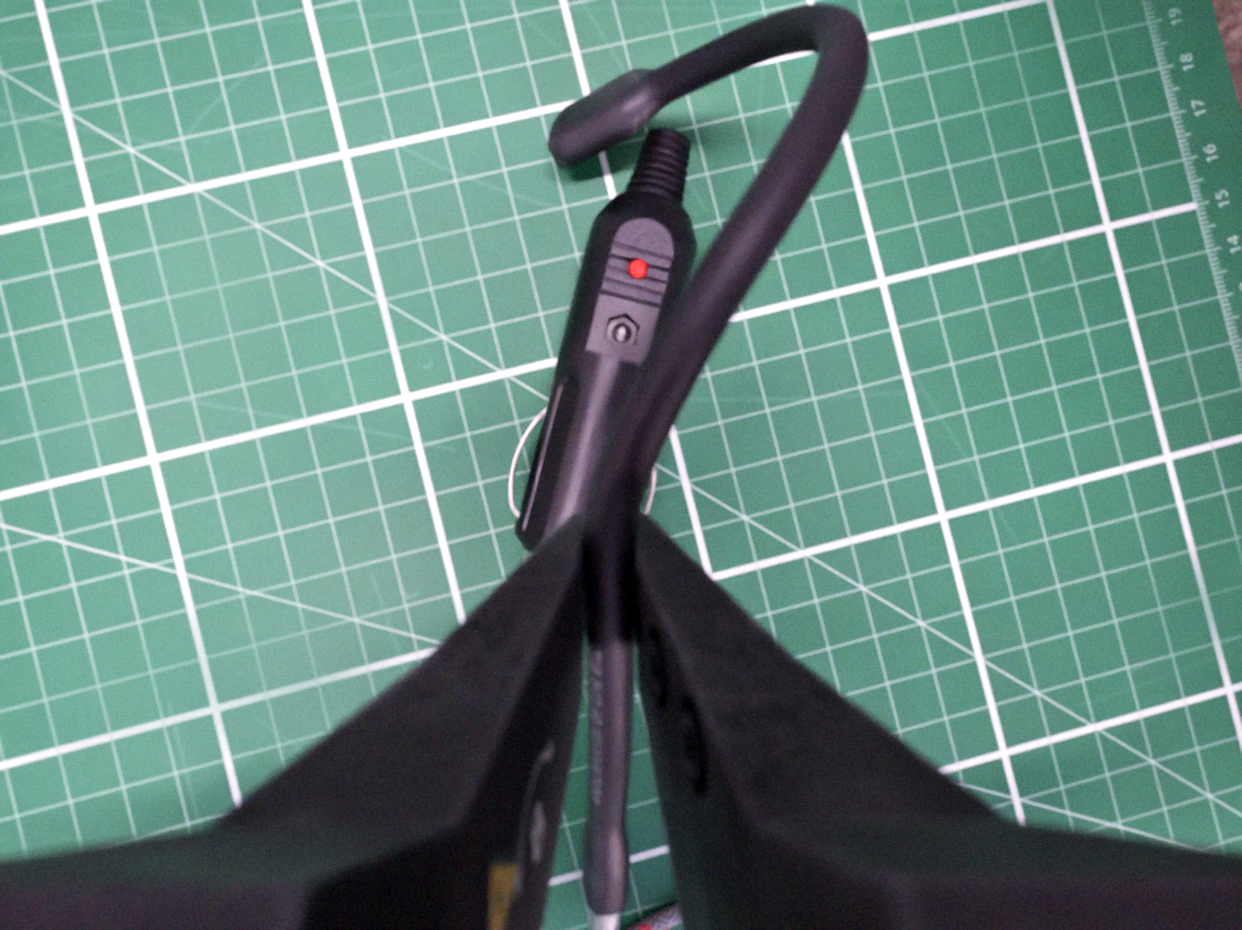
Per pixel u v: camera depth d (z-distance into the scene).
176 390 0.170
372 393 0.172
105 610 0.168
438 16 0.175
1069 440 0.181
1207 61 0.185
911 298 0.180
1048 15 0.183
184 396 0.170
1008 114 0.182
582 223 0.176
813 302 0.178
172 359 0.170
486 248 0.174
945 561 0.178
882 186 0.180
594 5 0.177
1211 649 0.182
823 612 0.177
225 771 0.168
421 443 0.172
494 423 0.173
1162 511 0.182
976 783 0.178
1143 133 0.184
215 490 0.170
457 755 0.063
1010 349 0.181
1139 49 0.184
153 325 0.170
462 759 0.062
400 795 0.059
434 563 0.172
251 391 0.171
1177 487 0.182
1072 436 0.181
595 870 0.146
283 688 0.169
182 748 0.168
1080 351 0.182
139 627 0.168
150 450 0.169
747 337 0.177
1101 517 0.181
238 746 0.169
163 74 0.171
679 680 0.077
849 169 0.179
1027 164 0.182
